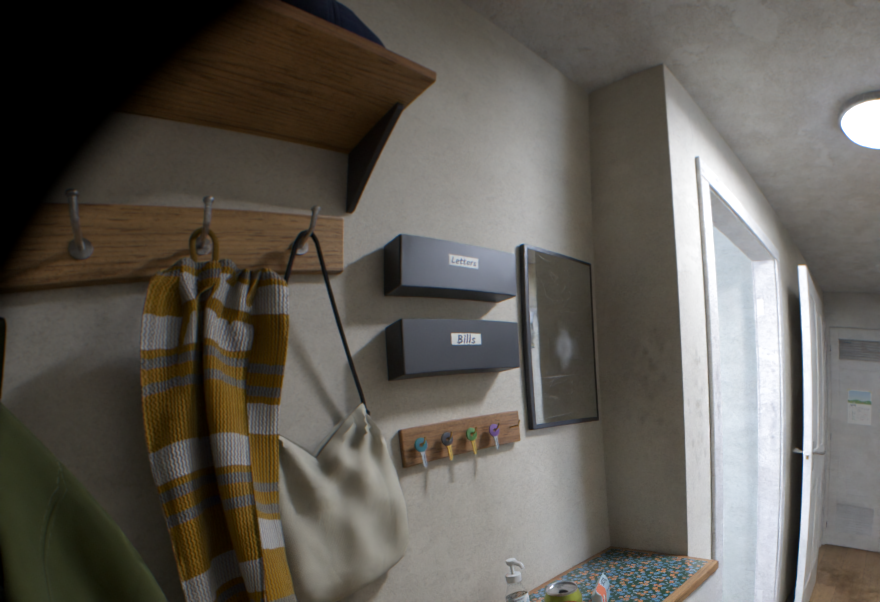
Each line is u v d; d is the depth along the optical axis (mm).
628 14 418
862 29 390
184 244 230
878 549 3663
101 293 177
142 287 216
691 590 1034
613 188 837
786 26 426
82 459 217
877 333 2888
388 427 632
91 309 174
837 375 3224
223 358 308
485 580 917
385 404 614
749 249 1479
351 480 536
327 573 537
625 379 1085
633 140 742
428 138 453
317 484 485
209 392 298
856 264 2145
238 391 340
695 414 1109
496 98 511
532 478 985
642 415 1107
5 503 119
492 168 597
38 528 157
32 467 142
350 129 305
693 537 1227
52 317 140
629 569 1133
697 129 806
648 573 1103
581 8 391
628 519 1260
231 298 289
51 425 175
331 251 411
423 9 285
